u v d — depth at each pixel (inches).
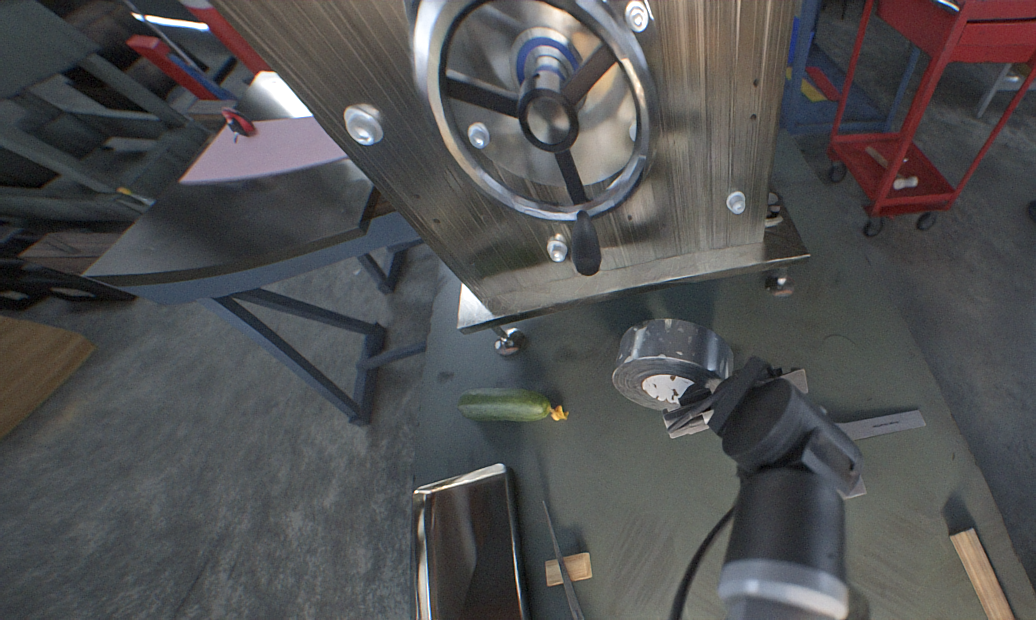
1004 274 54.79
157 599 35.81
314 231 23.78
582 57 8.94
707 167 13.84
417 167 10.60
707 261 17.98
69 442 43.61
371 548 38.54
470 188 11.93
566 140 8.65
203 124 33.38
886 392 19.06
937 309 51.63
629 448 17.87
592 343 20.21
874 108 59.92
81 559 37.66
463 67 8.31
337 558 37.96
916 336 49.71
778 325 20.66
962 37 29.66
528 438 18.07
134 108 75.89
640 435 18.13
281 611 35.45
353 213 24.41
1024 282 54.26
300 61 7.61
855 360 19.80
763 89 11.35
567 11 6.04
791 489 5.87
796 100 52.35
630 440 18.03
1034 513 40.31
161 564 37.28
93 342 50.48
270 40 7.29
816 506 5.69
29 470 42.06
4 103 75.33
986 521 16.48
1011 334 50.16
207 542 38.28
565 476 17.33
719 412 8.25
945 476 17.33
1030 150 70.27
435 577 15.35
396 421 44.81
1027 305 52.39
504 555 15.80
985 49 31.56
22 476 41.75
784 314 20.96
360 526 39.49
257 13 7.01
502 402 16.88
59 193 57.11
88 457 42.73
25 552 38.12
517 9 7.57
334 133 8.94
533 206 9.97
